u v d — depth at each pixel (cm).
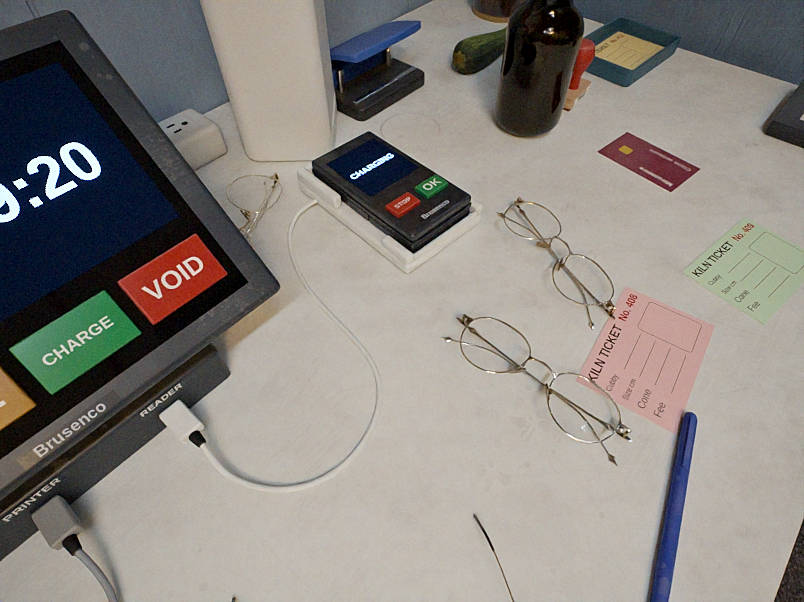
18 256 25.1
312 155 50.4
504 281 41.2
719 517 29.7
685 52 65.5
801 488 30.8
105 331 26.3
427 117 56.3
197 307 29.1
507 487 30.8
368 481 31.1
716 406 34.2
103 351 26.2
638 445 32.5
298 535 29.2
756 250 43.2
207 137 49.0
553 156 51.7
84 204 26.8
